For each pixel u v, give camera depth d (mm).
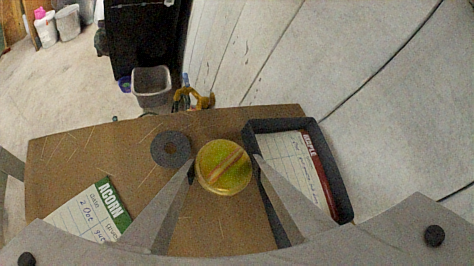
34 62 773
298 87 290
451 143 70
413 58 101
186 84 628
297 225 56
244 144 199
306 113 285
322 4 191
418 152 116
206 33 656
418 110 112
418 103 110
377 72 159
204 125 196
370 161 185
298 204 70
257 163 131
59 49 1009
